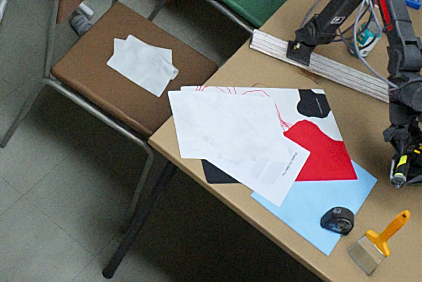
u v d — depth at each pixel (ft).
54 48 10.618
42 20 10.891
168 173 7.267
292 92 7.676
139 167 9.704
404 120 6.508
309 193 6.917
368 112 7.750
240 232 9.426
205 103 7.312
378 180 7.208
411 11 8.967
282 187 6.888
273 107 7.482
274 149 7.149
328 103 7.699
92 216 9.101
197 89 7.411
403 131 6.486
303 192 6.909
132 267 8.790
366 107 7.788
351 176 7.152
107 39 8.883
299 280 9.166
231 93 7.478
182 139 6.984
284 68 7.866
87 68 8.541
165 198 9.498
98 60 8.652
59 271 8.549
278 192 6.843
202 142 7.007
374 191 7.112
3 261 8.468
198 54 9.069
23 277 8.401
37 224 8.864
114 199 9.322
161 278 8.782
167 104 8.483
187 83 8.744
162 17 11.486
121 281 8.644
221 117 7.243
